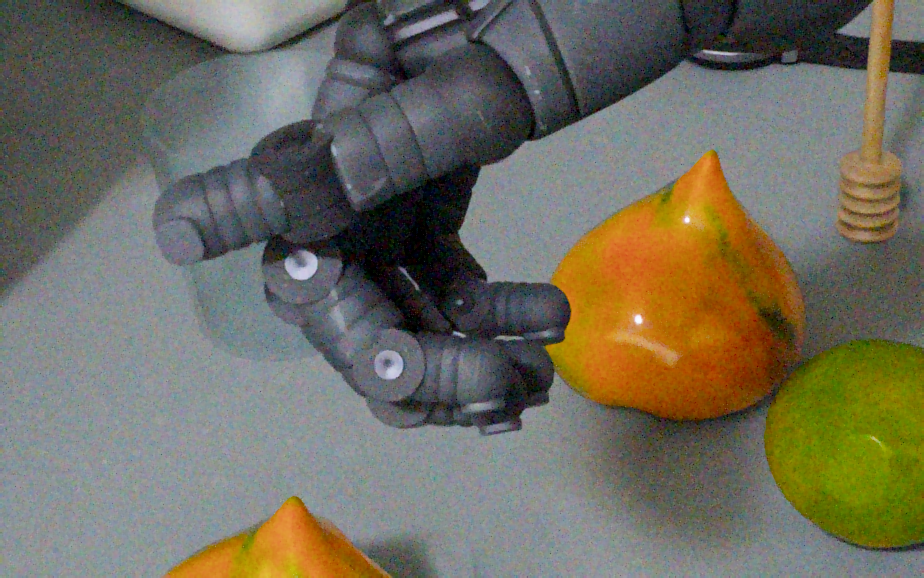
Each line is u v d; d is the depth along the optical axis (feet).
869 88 2.236
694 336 1.998
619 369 2.018
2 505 2.024
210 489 2.029
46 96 2.677
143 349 2.221
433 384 1.138
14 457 2.084
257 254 2.358
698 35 1.132
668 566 1.910
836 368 1.872
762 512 1.964
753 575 1.895
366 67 1.139
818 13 1.156
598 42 1.097
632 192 2.427
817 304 2.230
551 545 1.941
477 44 1.107
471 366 1.136
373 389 1.137
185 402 2.143
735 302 2.010
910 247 2.309
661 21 1.109
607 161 2.485
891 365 1.862
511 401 1.182
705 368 2.000
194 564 1.692
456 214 1.300
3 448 2.096
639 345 2.006
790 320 2.048
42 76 2.720
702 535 1.942
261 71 2.704
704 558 1.917
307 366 2.183
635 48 1.106
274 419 2.113
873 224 2.301
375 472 2.038
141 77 2.706
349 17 1.148
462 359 1.138
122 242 2.392
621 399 2.041
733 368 2.007
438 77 1.093
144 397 2.153
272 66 2.713
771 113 2.557
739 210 2.045
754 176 2.442
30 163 2.544
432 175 1.101
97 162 2.538
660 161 2.479
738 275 2.020
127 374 2.187
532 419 2.094
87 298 2.304
